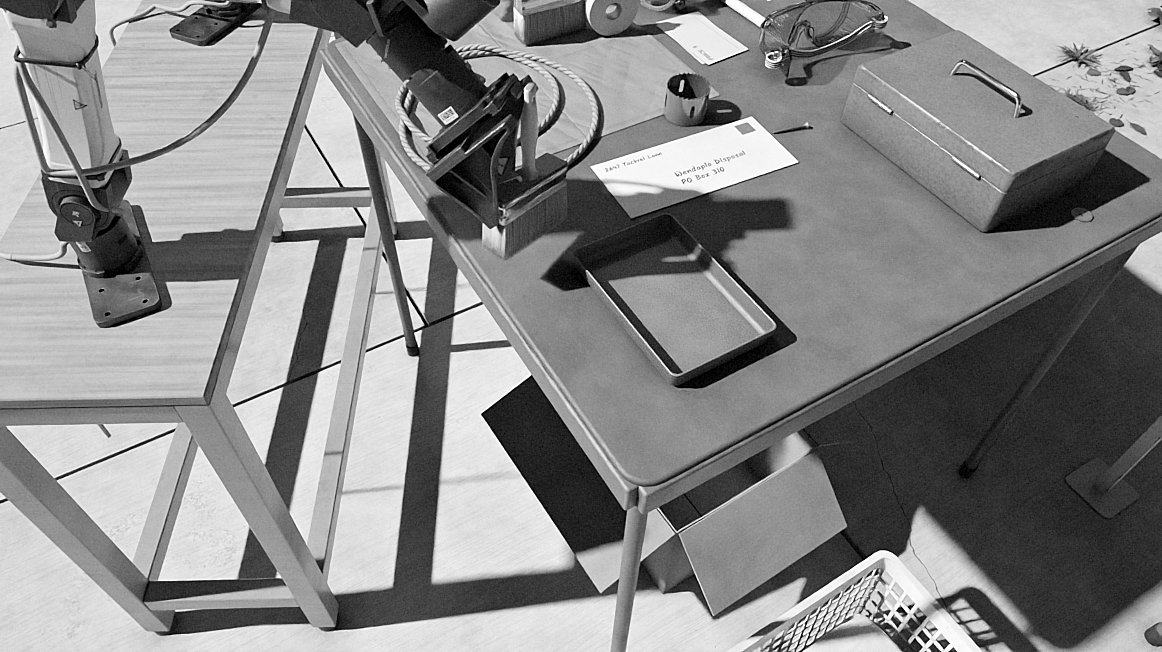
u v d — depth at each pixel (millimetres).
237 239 1016
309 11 712
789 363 849
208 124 821
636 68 1184
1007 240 970
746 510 1301
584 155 1059
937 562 1473
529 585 1436
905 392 1710
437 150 788
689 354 850
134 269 968
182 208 1051
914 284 923
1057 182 984
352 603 1412
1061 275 951
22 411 880
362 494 1544
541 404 1419
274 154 1122
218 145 1132
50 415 887
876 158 1064
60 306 943
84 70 759
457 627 1388
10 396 864
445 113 774
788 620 1203
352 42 727
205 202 1059
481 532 1498
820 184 1029
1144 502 1555
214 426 910
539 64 1187
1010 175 914
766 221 985
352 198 1872
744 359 852
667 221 960
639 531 875
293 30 1320
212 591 1281
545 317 885
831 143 1082
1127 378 1741
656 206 996
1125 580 1456
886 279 927
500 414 1434
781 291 913
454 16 721
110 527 1494
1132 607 1425
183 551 1467
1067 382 1732
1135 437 1647
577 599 1422
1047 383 1730
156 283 968
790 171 1045
